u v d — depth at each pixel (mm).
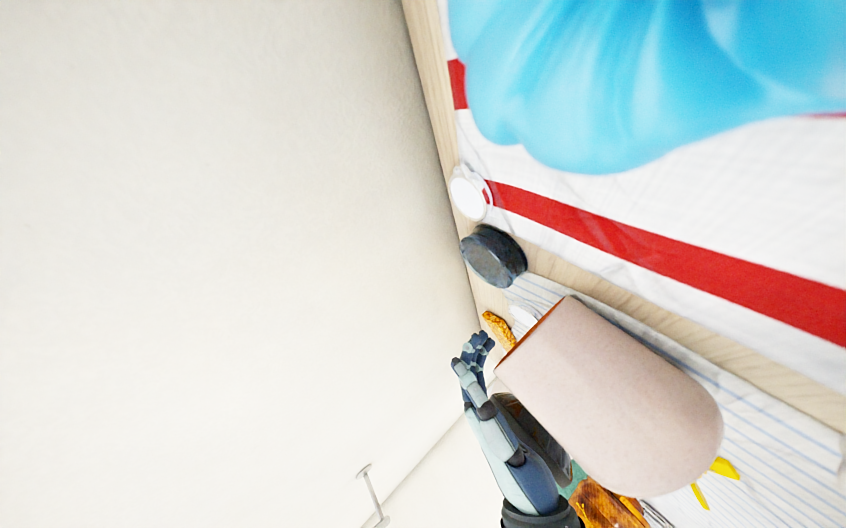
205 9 72
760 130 51
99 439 121
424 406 558
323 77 99
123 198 82
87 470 126
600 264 111
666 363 105
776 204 56
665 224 78
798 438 93
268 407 194
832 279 57
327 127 110
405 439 628
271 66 88
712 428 85
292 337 169
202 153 89
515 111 58
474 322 441
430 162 162
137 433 133
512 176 117
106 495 142
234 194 102
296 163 110
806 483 107
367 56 105
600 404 98
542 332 116
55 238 77
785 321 70
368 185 141
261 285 132
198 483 190
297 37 88
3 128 62
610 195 85
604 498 374
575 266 128
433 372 448
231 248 112
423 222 192
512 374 124
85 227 80
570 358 107
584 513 374
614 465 95
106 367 106
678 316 99
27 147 66
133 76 70
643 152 50
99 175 76
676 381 97
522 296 206
